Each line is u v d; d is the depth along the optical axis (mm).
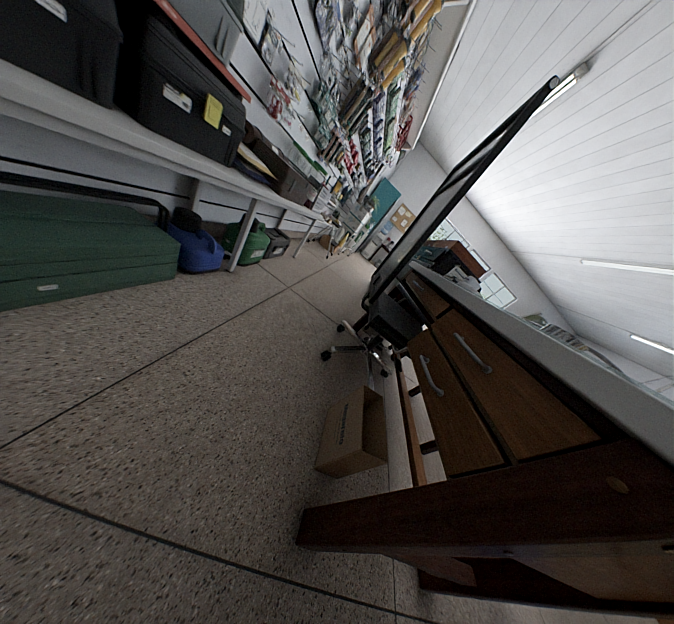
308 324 986
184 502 322
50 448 272
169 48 291
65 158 405
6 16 184
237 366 565
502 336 316
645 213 1963
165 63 297
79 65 239
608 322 4025
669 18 1061
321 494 472
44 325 355
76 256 370
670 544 116
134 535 269
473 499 202
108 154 457
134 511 283
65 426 294
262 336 716
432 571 369
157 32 272
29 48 205
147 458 329
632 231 2209
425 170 4339
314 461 519
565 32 1419
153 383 407
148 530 280
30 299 351
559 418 190
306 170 1257
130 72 289
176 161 367
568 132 1934
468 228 4800
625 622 975
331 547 316
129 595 236
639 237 2199
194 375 471
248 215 707
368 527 276
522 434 206
